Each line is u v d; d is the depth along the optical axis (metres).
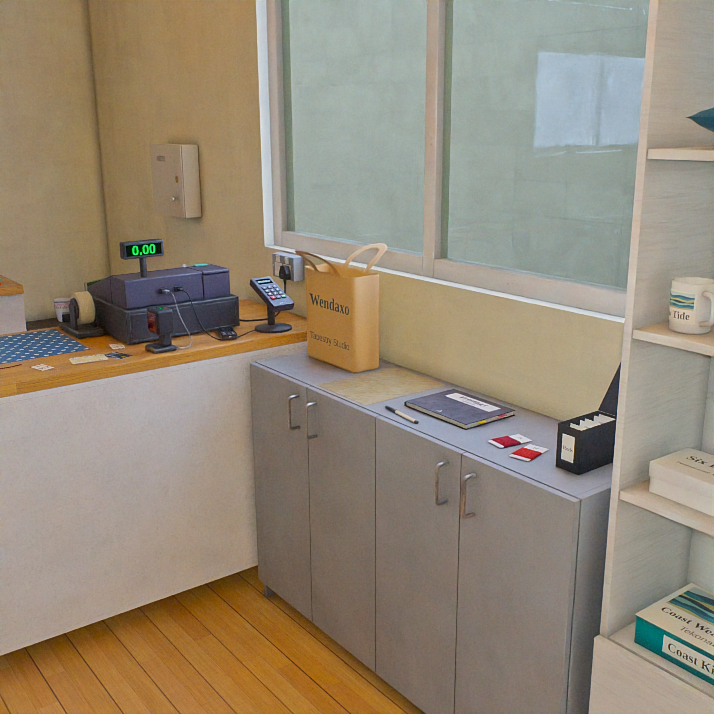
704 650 1.664
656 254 1.645
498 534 1.959
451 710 2.215
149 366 2.619
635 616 1.882
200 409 2.758
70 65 4.308
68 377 2.473
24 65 4.179
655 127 1.560
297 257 3.071
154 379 2.638
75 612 2.644
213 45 3.355
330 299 2.692
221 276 2.939
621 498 1.739
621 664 1.781
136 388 2.609
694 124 1.630
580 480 1.857
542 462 1.955
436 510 2.127
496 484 1.937
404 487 2.218
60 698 2.493
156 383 2.645
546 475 1.884
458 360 2.513
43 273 4.445
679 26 1.541
